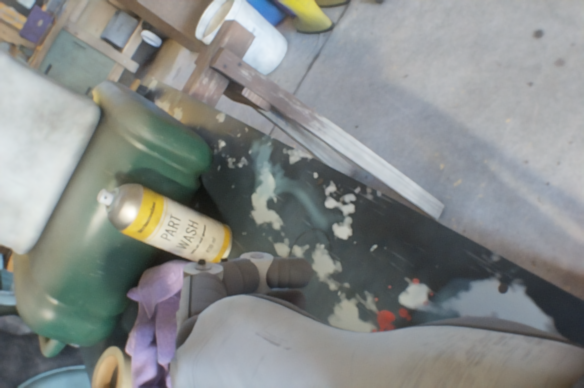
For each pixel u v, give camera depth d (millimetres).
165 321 580
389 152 1589
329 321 456
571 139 1142
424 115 1544
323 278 485
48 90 606
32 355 923
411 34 1751
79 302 648
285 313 92
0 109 567
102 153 626
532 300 328
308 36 2274
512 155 1253
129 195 528
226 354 87
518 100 1305
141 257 678
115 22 3994
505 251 1159
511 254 1144
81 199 625
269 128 2173
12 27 3994
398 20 1840
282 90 1051
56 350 683
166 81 3438
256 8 2446
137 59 4295
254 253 161
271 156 641
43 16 3794
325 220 518
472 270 373
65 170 641
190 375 92
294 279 154
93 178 624
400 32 1802
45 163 625
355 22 2044
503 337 70
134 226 532
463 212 1295
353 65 1926
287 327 87
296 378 79
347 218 496
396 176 1245
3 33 3967
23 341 938
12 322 960
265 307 94
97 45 3887
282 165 615
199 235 586
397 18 1850
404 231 438
